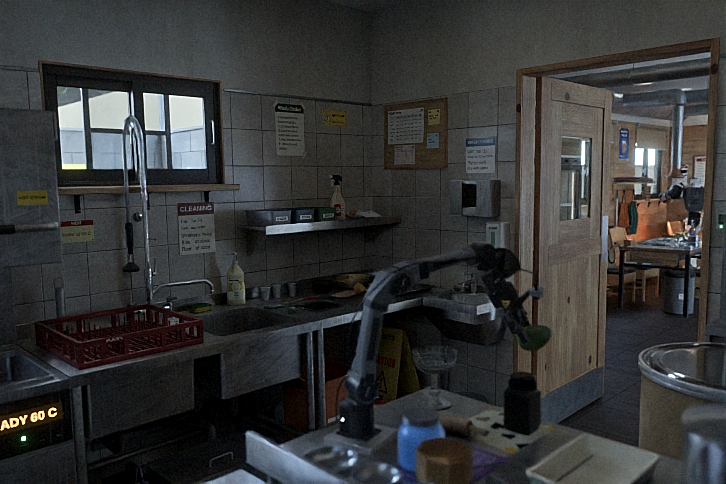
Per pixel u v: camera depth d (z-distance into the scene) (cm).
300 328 283.0
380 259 409.5
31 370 231.6
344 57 385.0
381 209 404.8
